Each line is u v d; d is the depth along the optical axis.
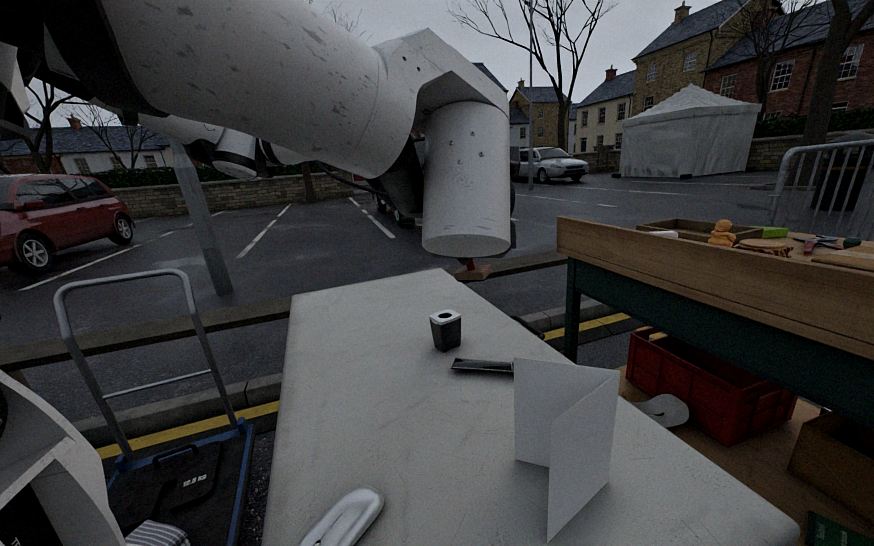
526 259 2.374
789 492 0.924
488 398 0.643
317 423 0.612
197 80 0.126
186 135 0.548
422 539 0.409
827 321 0.592
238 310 1.850
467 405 0.629
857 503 0.851
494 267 2.293
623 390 1.353
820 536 0.811
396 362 0.785
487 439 0.549
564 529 0.408
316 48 0.144
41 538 0.398
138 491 1.199
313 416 0.631
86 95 0.456
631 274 0.968
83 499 0.410
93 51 0.109
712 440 1.096
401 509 0.447
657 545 0.386
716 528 0.399
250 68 0.132
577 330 1.349
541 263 2.384
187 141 0.560
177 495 1.169
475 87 0.223
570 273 1.275
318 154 0.177
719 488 0.443
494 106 0.240
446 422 0.592
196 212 3.397
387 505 0.454
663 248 0.857
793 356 0.675
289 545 0.415
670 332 0.922
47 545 0.405
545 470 0.487
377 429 0.588
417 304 1.099
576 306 1.310
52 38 0.105
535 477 0.477
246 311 1.855
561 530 0.407
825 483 0.906
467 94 0.228
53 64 0.115
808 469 0.936
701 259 0.772
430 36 0.196
